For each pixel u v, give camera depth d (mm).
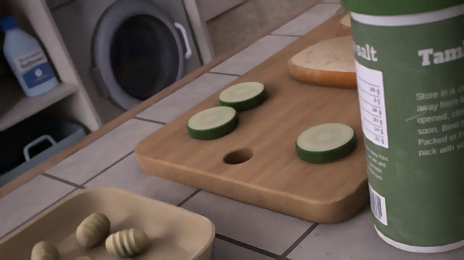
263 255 331
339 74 441
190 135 434
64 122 2212
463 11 221
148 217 368
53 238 378
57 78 2083
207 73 592
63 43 1927
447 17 221
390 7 218
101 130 527
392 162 272
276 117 432
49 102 1960
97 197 392
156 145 437
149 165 429
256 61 590
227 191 383
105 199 391
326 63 460
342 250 320
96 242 359
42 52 1975
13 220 427
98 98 2161
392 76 242
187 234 345
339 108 422
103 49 2074
